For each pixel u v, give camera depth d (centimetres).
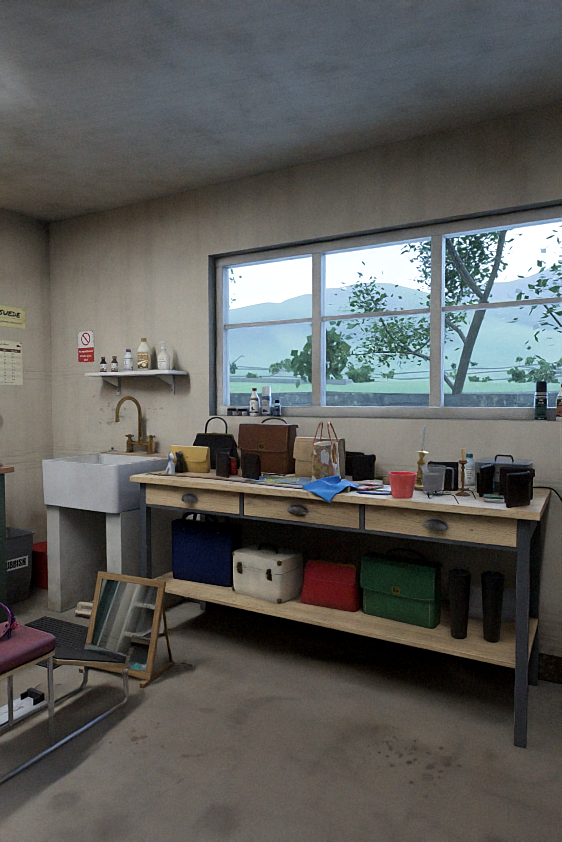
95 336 373.3
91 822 162.5
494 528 198.7
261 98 229.8
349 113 241.8
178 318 338.1
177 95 227.4
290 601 258.6
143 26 185.5
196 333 331.8
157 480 271.2
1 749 196.5
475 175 251.5
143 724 211.6
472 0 173.5
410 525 213.7
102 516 348.2
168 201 338.5
